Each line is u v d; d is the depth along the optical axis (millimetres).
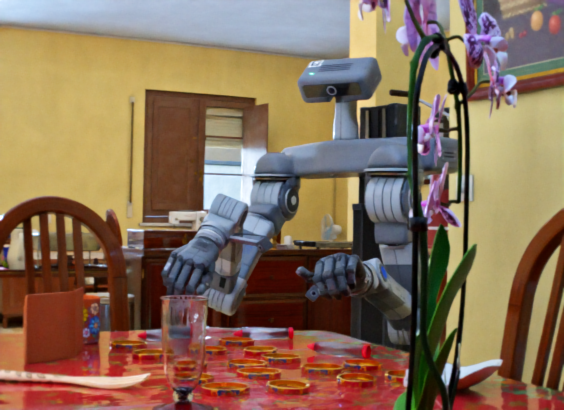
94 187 8086
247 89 8831
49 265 1824
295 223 9089
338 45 8532
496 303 2567
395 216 1816
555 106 2348
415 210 546
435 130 661
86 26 7768
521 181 2475
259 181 2190
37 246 4265
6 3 6874
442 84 7704
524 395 1164
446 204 659
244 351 1495
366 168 1940
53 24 7678
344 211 9133
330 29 7803
